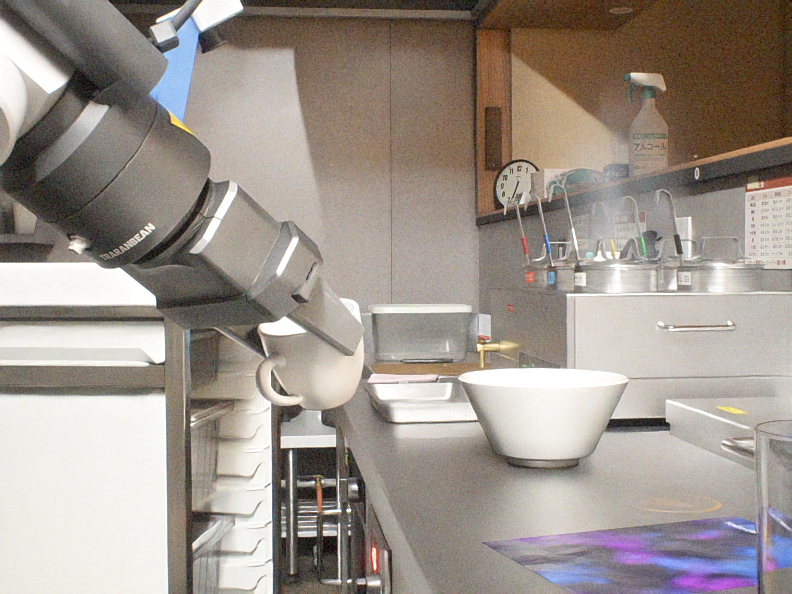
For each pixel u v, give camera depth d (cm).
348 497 150.4
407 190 423.1
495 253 395.8
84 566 133.3
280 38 415.9
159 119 55.5
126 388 132.8
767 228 177.2
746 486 110.5
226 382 174.1
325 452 423.0
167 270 59.7
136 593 132.5
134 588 132.5
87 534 133.1
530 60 420.7
